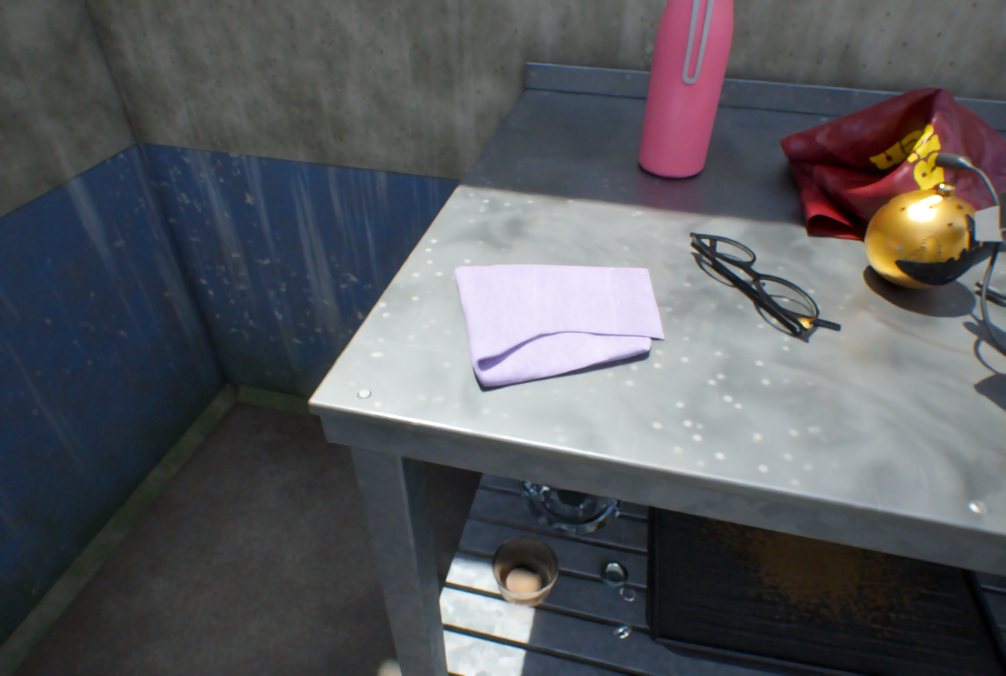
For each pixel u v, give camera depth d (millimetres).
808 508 360
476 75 917
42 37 931
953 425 398
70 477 1106
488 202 625
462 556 906
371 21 904
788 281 497
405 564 536
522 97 867
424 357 442
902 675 781
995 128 792
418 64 927
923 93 547
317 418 1467
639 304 490
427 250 553
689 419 399
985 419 402
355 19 908
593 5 825
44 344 1015
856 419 401
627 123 796
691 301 498
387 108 981
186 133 1097
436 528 1243
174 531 1230
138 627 1083
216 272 1290
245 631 1080
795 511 369
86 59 1007
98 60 1029
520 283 510
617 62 862
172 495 1295
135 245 1166
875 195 549
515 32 868
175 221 1230
